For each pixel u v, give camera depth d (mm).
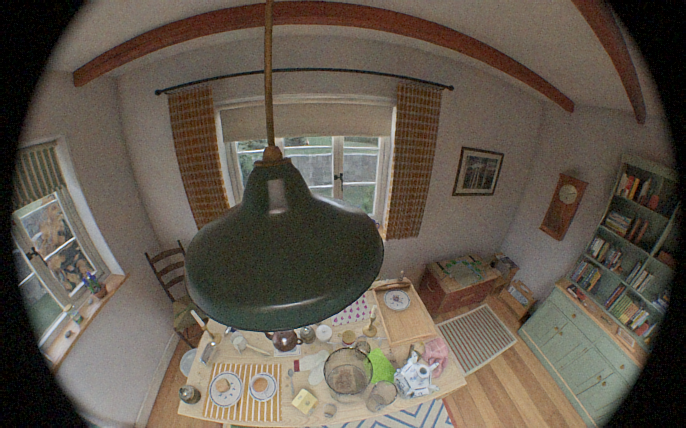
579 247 1068
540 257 1527
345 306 193
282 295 171
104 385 383
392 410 566
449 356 777
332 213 277
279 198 231
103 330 550
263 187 226
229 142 1202
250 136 1221
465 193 1593
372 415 552
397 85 1114
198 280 175
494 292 1921
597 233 854
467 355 1303
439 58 1044
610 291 690
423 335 855
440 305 1620
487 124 1328
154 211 1180
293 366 755
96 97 535
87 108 491
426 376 512
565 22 269
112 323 639
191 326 1449
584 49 327
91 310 518
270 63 191
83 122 488
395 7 578
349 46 955
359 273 213
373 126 1340
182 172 1016
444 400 981
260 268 185
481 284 1642
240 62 886
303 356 810
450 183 1535
